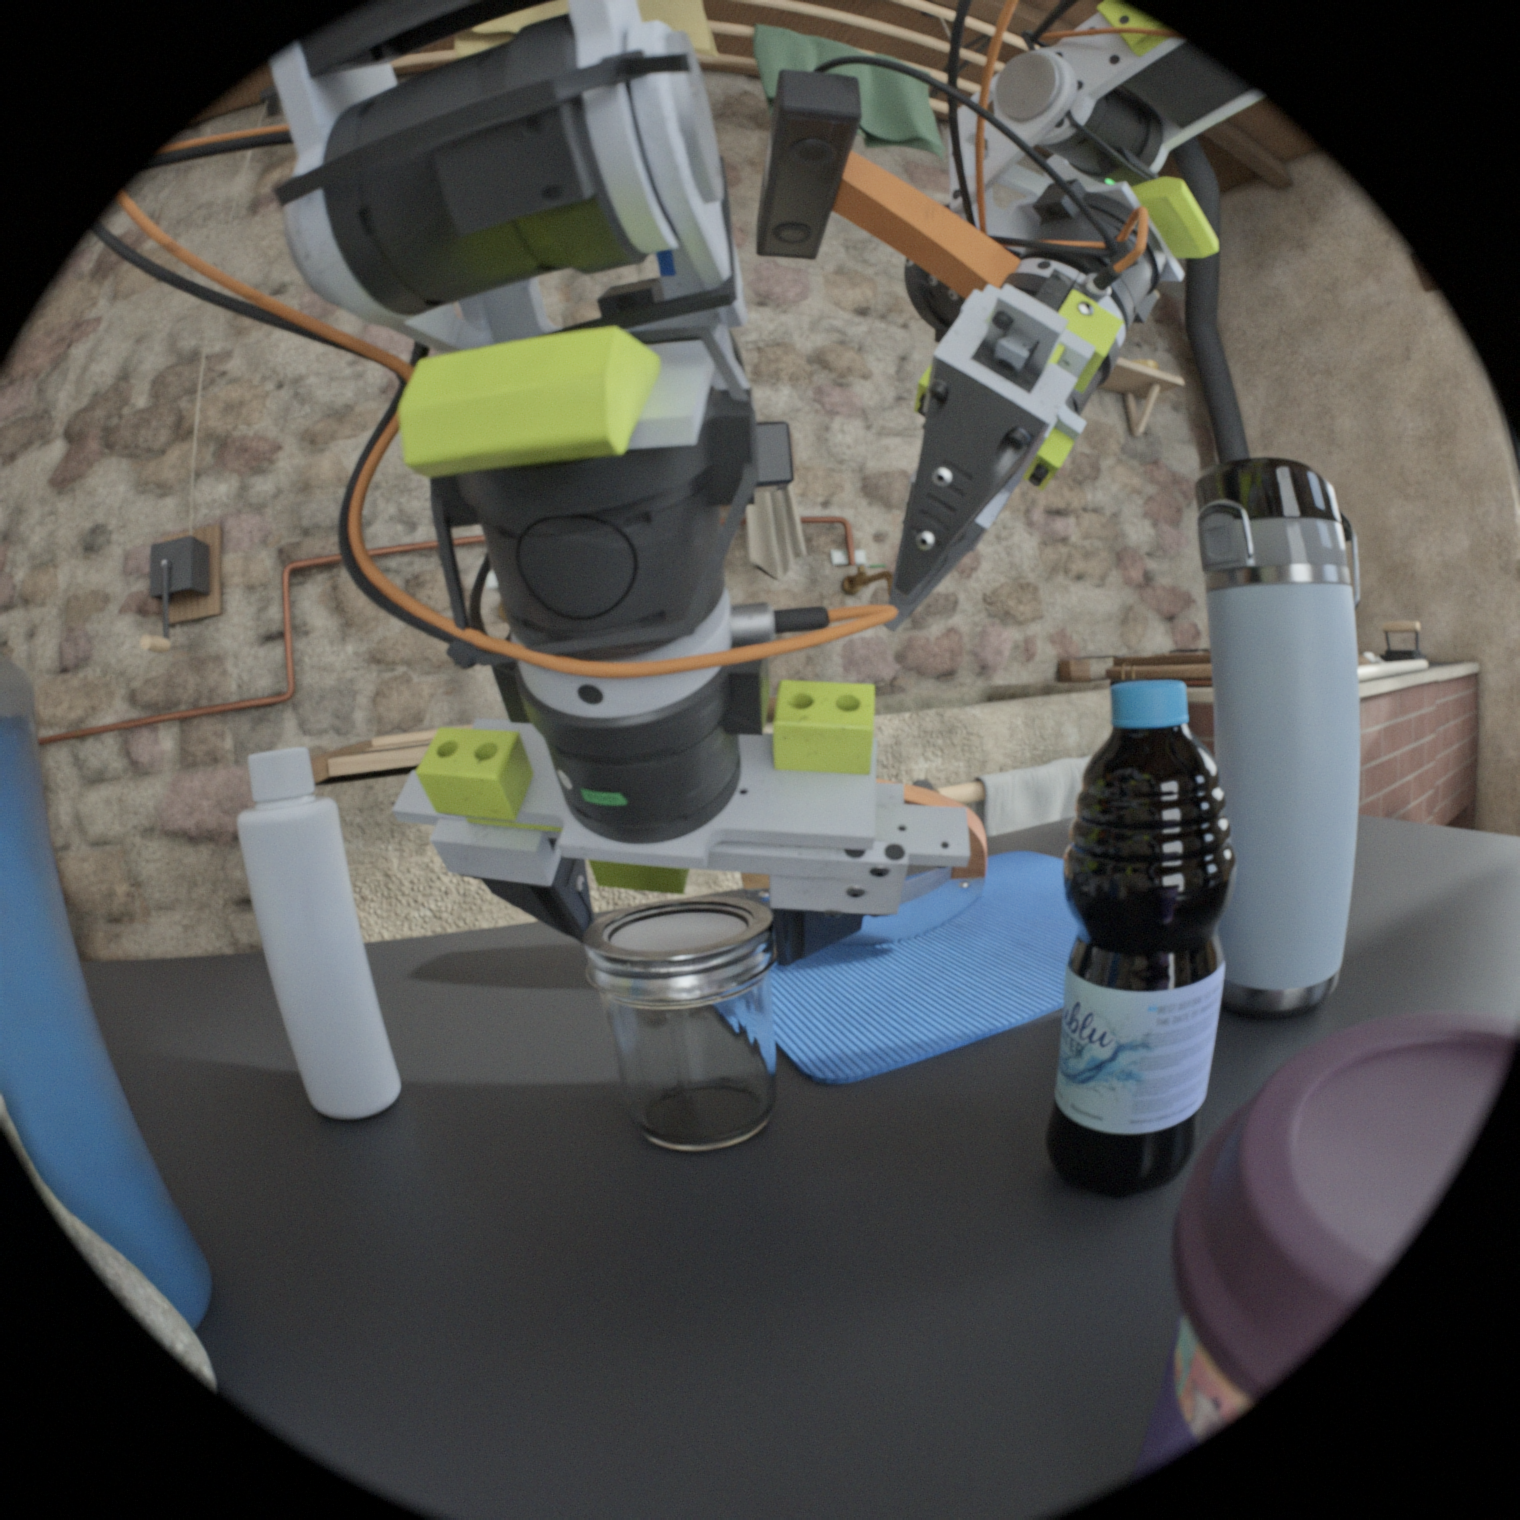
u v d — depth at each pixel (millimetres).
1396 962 275
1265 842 269
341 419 1245
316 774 805
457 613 167
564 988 448
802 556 1594
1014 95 216
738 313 174
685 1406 134
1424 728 1130
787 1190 235
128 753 1153
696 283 173
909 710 1572
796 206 262
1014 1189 213
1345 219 1289
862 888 235
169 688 1172
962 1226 199
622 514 147
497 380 106
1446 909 306
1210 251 226
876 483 1617
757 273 1496
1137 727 192
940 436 207
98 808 1117
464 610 170
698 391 139
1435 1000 224
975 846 441
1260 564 256
